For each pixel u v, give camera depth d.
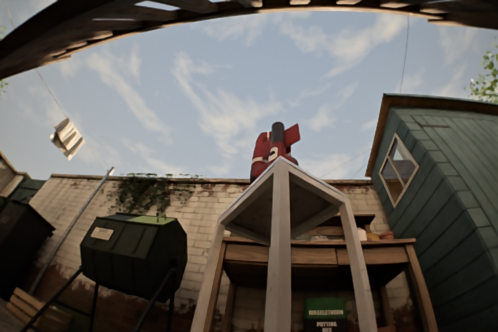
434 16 0.345
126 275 1.018
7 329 0.561
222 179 2.372
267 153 1.160
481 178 0.962
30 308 0.957
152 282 1.028
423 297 0.804
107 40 0.488
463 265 0.791
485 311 0.567
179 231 1.377
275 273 0.370
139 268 1.007
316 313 1.003
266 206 0.775
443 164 1.103
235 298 1.437
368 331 0.384
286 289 0.349
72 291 1.478
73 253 1.787
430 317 0.723
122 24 0.373
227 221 0.824
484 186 0.916
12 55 0.223
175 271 1.186
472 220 0.790
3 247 1.257
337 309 0.996
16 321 0.787
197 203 2.184
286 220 0.462
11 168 2.943
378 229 1.716
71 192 2.510
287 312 0.321
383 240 1.059
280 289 0.343
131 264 1.009
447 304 0.840
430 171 1.161
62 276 1.586
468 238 0.789
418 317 1.073
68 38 0.332
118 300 1.444
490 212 0.788
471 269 0.728
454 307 0.779
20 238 1.449
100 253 1.054
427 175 1.190
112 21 0.344
